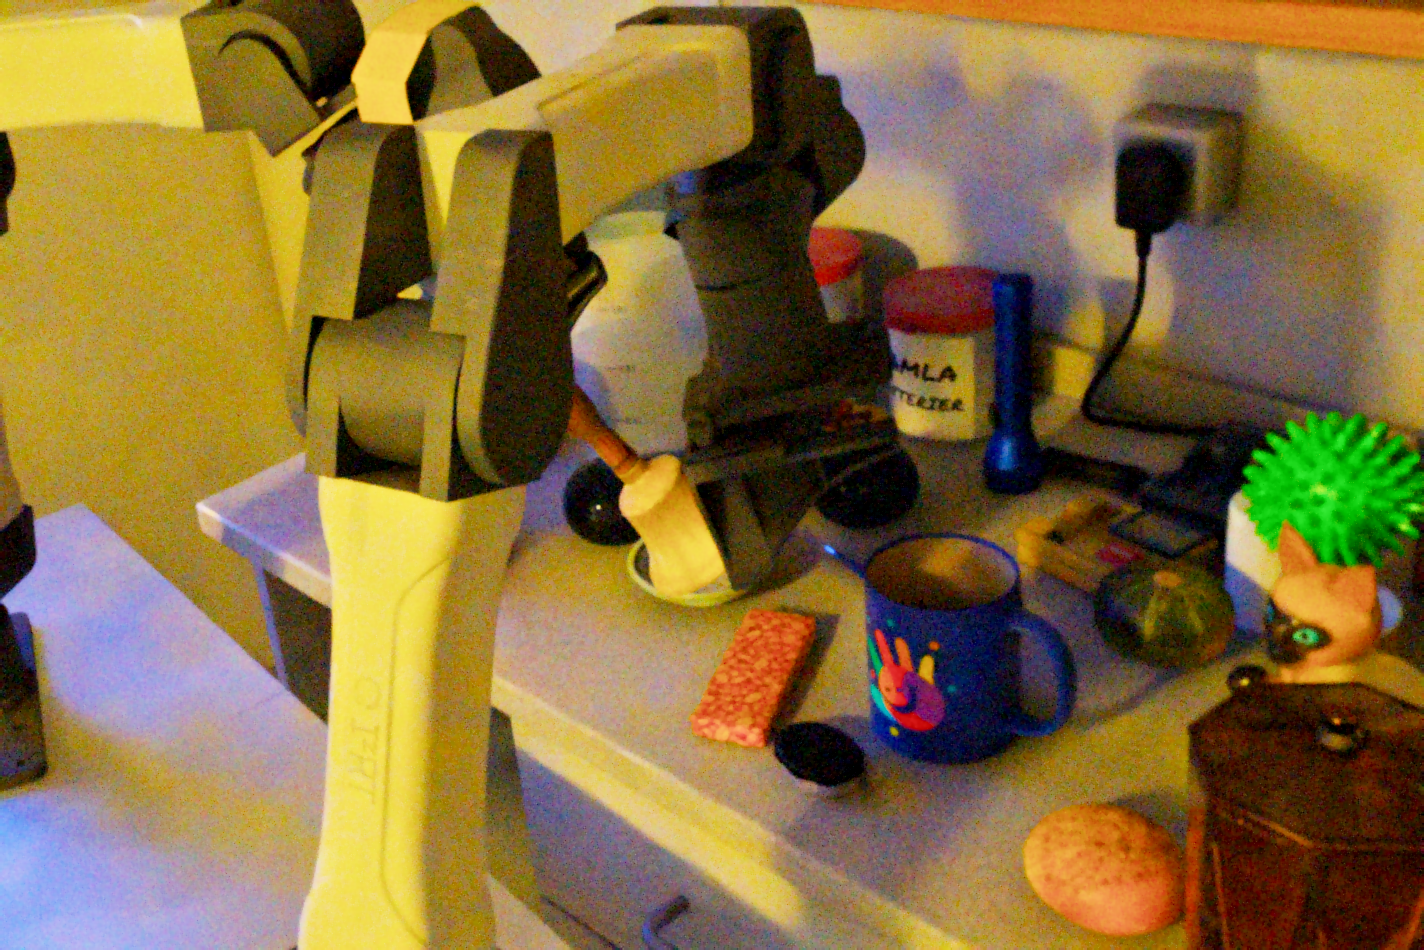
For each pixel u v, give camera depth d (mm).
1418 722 705
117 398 2125
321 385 627
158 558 2226
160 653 1175
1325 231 1087
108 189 2042
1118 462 1182
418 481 631
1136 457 1184
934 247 1342
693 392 866
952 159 1296
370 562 625
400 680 625
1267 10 844
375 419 615
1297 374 1139
